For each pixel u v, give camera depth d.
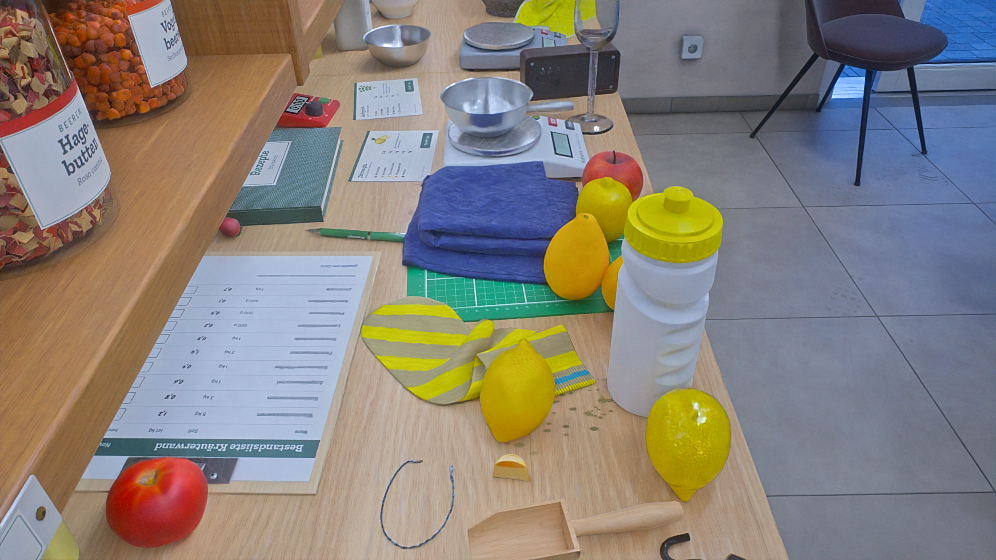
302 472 0.551
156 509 0.473
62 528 0.472
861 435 1.704
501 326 0.688
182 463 0.500
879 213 2.481
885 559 1.449
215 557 0.499
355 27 1.286
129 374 0.276
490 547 0.497
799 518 1.529
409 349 0.661
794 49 3.014
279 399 0.613
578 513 0.520
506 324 0.690
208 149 0.385
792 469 1.631
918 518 1.522
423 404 0.609
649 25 2.952
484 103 0.959
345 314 0.702
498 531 0.501
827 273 2.214
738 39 2.988
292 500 0.535
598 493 0.534
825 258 2.277
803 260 2.272
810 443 1.689
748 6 2.907
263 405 0.608
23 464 0.218
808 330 2.007
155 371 0.644
